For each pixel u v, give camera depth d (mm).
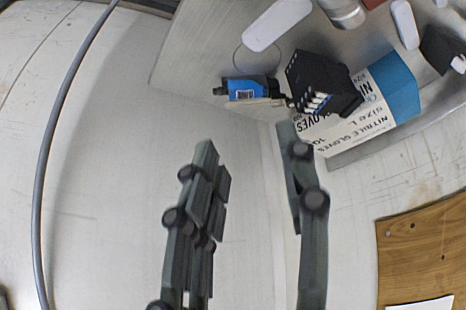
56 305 212
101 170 393
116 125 449
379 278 263
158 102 540
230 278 454
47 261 247
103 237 343
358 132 293
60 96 294
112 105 459
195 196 110
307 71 196
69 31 438
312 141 323
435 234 183
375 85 214
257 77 259
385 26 151
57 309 209
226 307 413
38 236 226
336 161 431
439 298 113
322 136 306
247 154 646
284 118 369
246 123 701
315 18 169
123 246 359
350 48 201
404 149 289
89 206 350
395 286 222
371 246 315
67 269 268
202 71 253
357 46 195
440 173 205
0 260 164
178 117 558
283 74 261
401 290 205
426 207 217
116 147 431
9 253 190
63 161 346
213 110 640
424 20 110
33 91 331
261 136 707
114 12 572
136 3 604
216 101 317
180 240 93
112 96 467
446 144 196
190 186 115
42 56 363
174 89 283
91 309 257
